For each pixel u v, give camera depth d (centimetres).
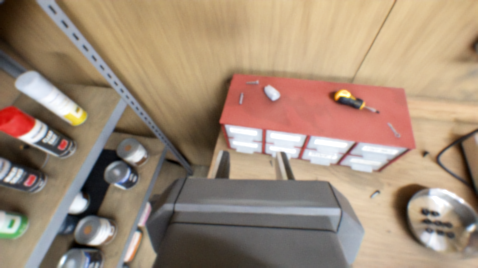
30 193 64.1
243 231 9.9
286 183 12.4
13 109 54.0
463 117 61.7
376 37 48.8
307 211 10.6
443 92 58.1
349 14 45.6
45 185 64.9
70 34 57.6
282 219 10.4
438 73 53.4
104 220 92.2
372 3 42.9
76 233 87.5
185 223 10.4
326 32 50.2
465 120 62.6
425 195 54.0
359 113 51.4
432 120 65.3
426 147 61.5
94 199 105.4
